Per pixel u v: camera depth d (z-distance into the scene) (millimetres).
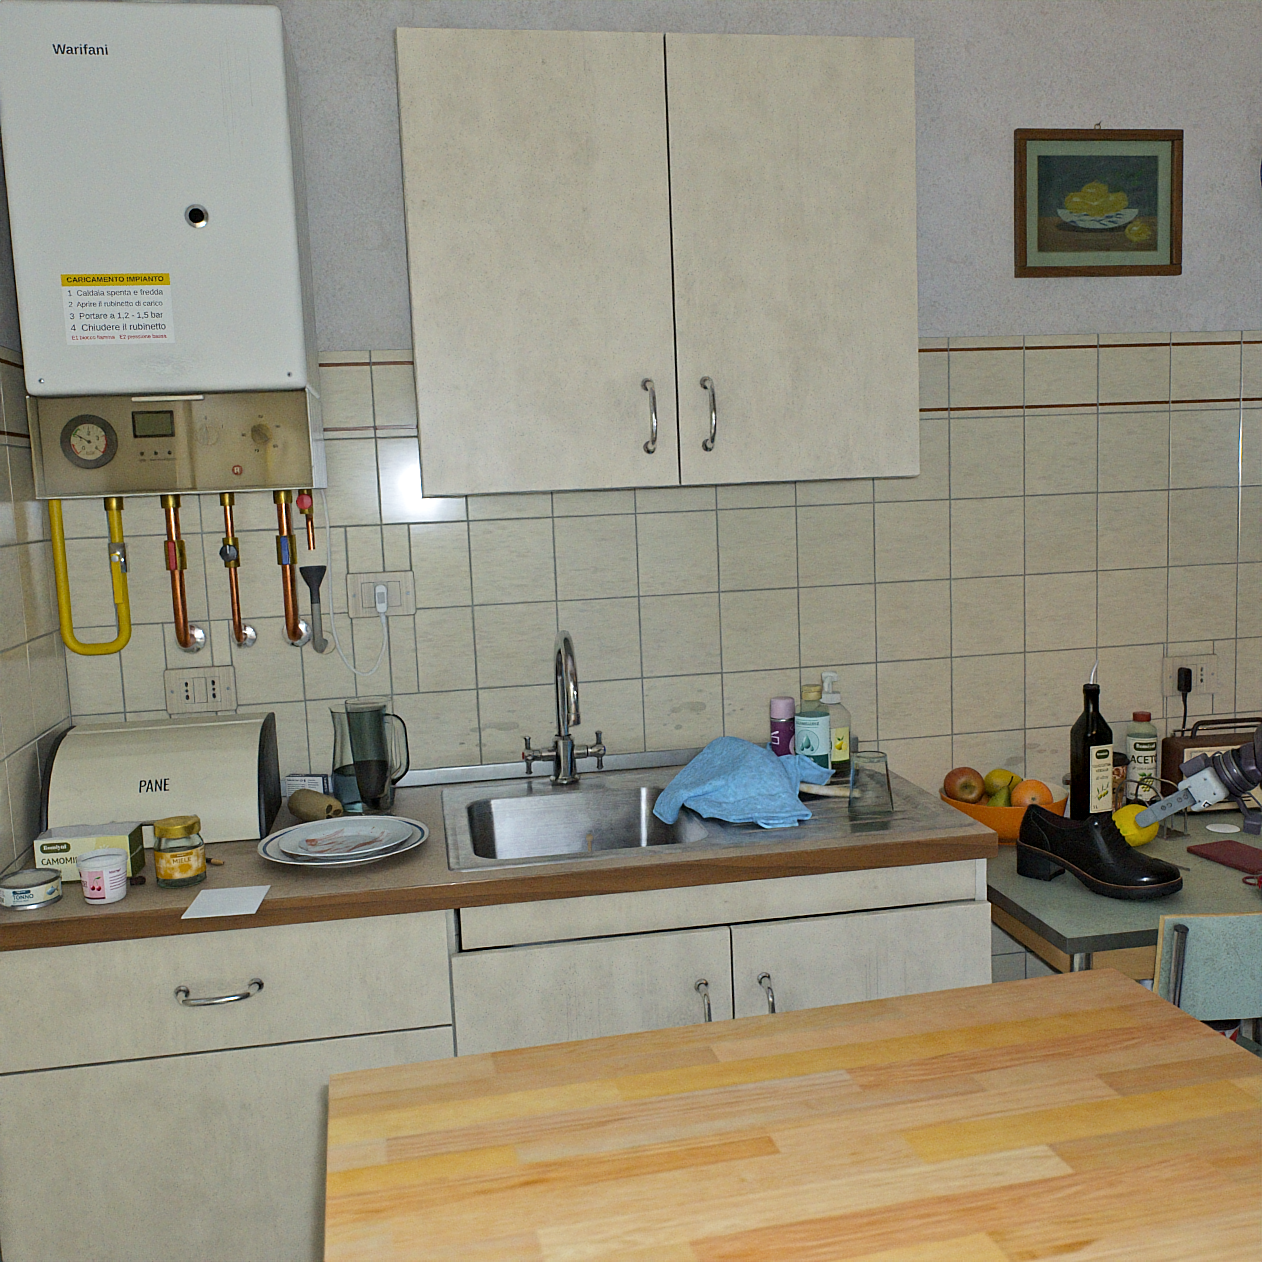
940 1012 1164
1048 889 2028
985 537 2419
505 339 1899
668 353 1943
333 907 1680
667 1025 1801
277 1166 1728
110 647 2086
